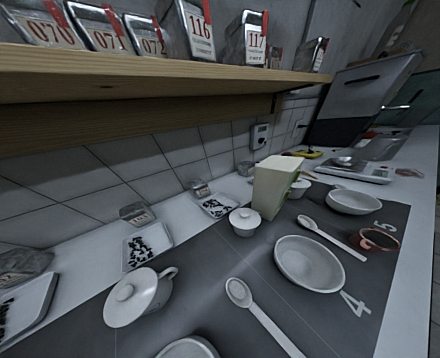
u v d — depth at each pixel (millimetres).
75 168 264
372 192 360
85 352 161
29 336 180
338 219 292
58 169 250
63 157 245
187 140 375
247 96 404
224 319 171
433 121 915
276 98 486
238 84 255
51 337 177
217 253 255
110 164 296
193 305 188
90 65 124
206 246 272
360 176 403
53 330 183
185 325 171
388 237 211
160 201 450
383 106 586
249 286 200
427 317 152
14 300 221
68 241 336
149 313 168
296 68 344
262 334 156
